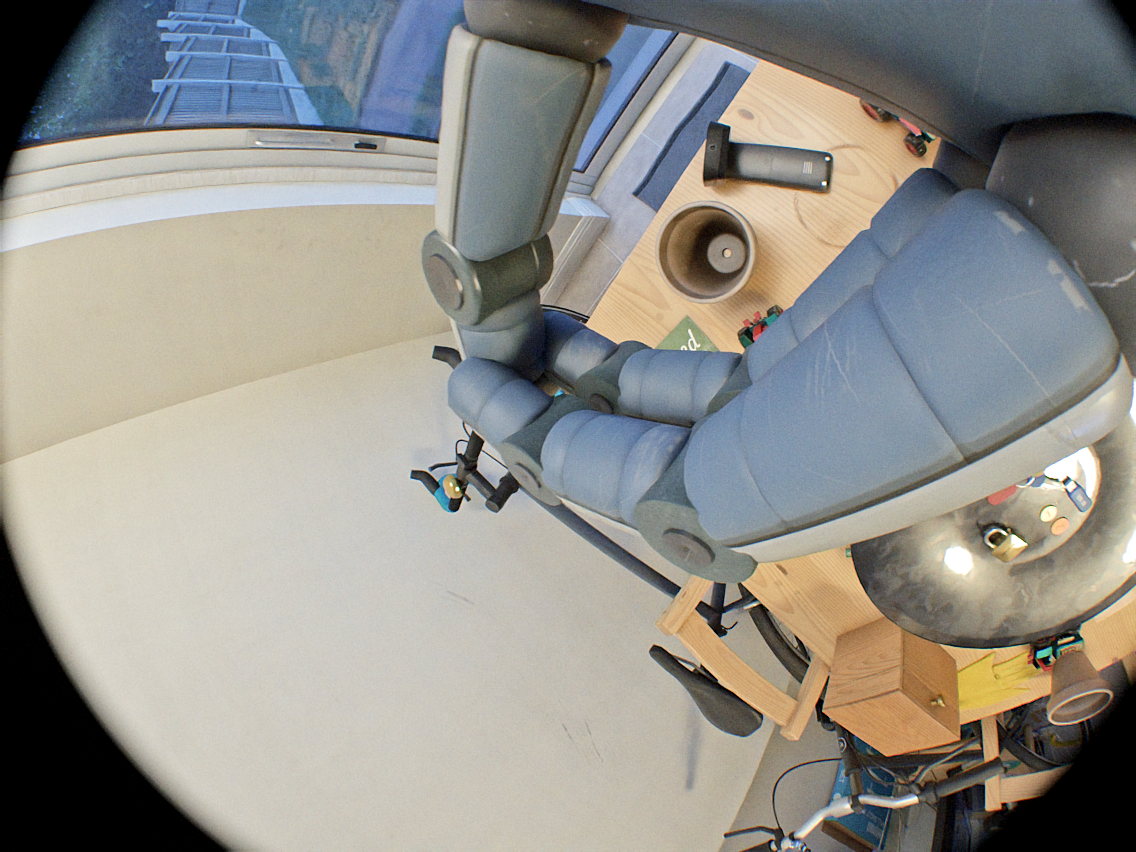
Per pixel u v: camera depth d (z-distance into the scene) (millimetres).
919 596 314
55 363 220
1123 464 147
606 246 1395
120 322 329
